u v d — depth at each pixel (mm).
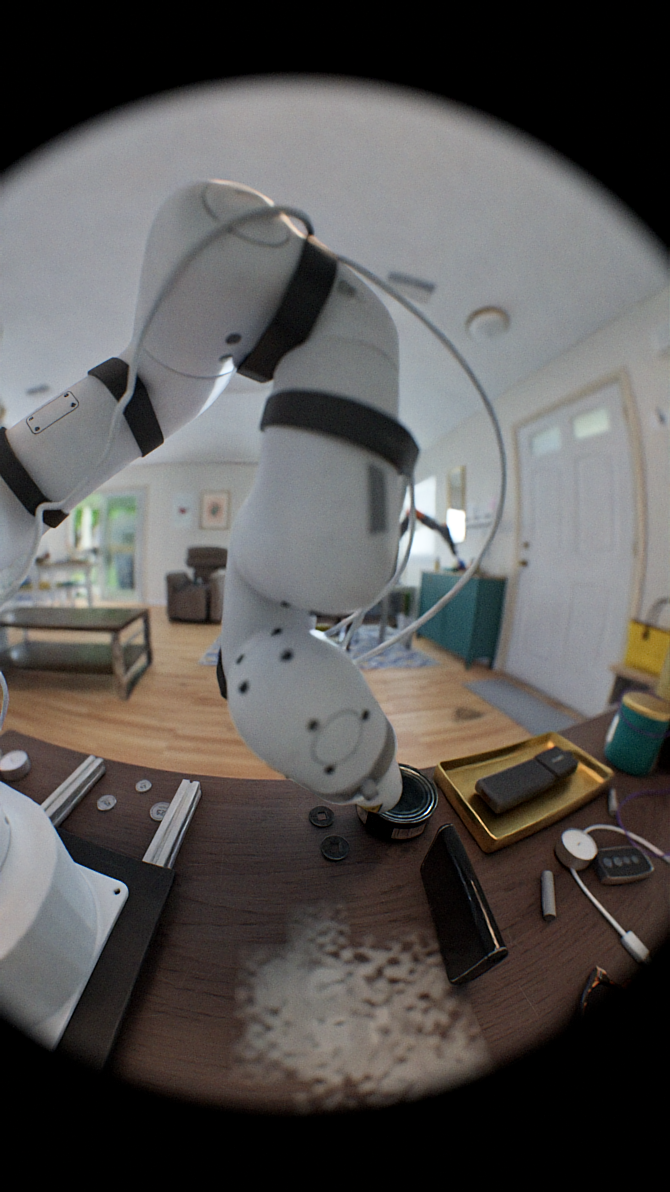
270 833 201
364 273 90
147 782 240
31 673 1347
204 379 134
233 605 175
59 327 967
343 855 176
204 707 1355
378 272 864
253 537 126
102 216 414
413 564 3563
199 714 1281
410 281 878
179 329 90
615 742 201
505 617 1837
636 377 541
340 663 123
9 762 185
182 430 2869
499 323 922
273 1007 61
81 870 107
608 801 147
